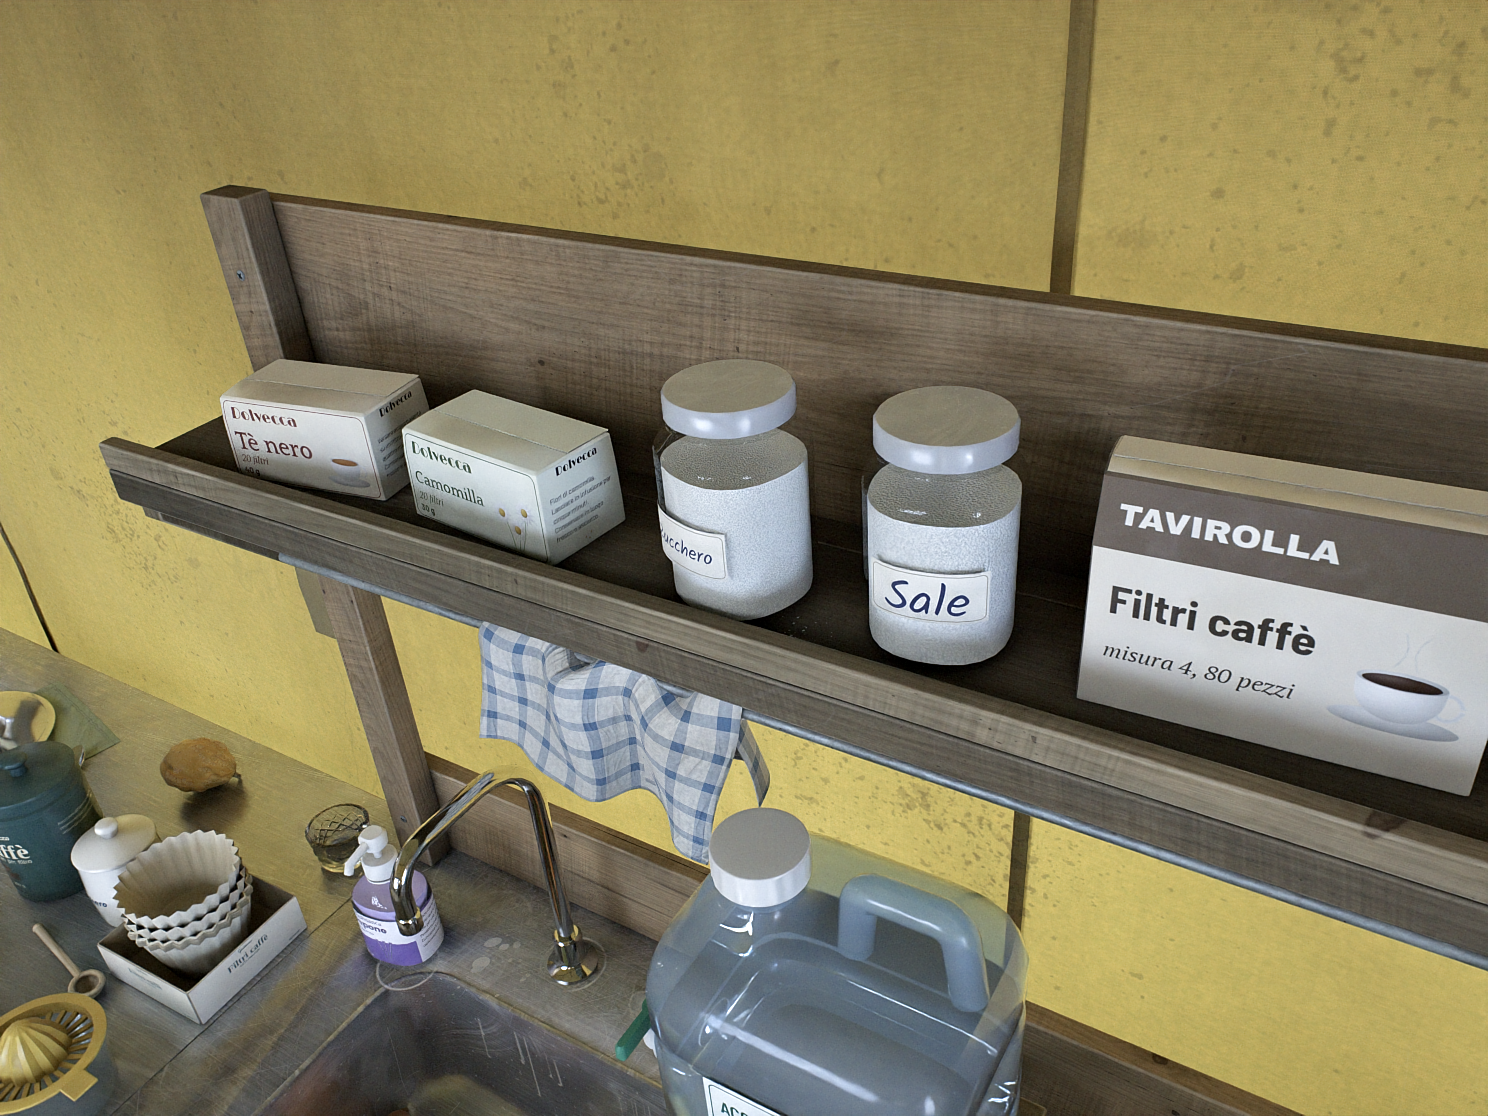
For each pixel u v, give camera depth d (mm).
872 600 624
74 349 1351
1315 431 586
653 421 813
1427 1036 849
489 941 1161
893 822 1034
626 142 830
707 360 762
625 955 1136
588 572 734
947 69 691
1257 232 648
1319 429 585
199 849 1165
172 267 1182
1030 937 1014
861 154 744
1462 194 590
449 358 889
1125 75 642
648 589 714
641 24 779
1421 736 525
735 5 739
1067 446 660
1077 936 987
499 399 799
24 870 1214
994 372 661
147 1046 1083
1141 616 562
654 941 1148
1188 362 602
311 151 997
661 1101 1020
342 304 922
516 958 1141
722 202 813
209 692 1611
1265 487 513
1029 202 705
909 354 684
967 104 695
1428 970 822
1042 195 698
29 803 1181
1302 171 622
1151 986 972
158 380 1295
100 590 1627
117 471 896
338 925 1190
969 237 735
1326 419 581
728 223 819
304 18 928
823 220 780
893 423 587
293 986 1130
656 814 1208
